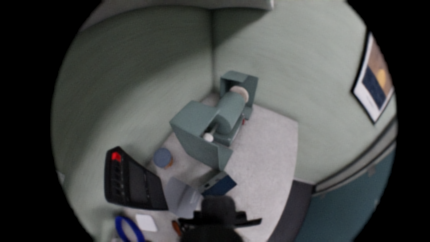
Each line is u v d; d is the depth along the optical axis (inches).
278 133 19.44
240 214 5.94
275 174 14.20
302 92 16.94
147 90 10.91
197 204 11.28
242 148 17.41
